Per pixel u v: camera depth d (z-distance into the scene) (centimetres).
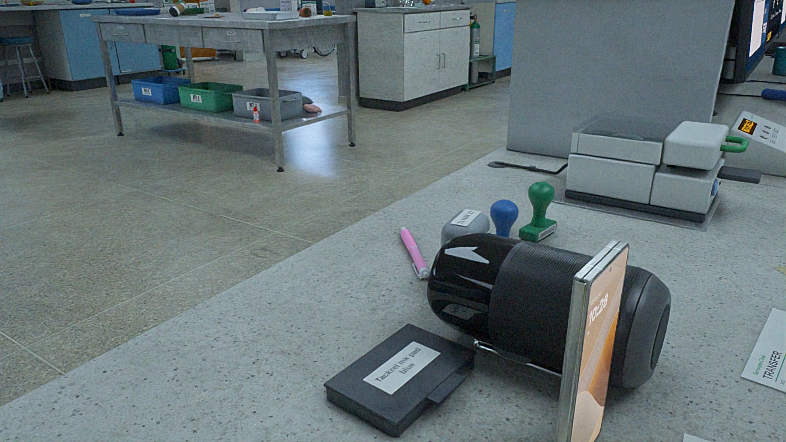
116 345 184.9
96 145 421.9
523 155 115.8
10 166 373.7
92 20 416.6
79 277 228.8
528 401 47.4
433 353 50.8
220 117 379.2
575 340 34.3
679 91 98.0
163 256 245.9
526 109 114.3
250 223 279.4
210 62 887.2
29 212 296.2
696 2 92.7
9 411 46.9
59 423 45.6
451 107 541.1
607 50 102.4
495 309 47.8
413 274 68.4
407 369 48.7
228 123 371.8
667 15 95.5
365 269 69.8
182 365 52.4
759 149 102.0
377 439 43.6
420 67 525.4
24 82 606.8
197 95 396.9
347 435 44.0
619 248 36.8
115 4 655.5
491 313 48.1
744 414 45.8
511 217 68.4
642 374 44.2
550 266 47.2
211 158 386.9
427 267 67.8
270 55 331.0
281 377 50.6
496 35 662.9
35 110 546.2
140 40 395.0
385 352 51.1
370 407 44.4
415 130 456.3
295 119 371.3
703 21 92.9
